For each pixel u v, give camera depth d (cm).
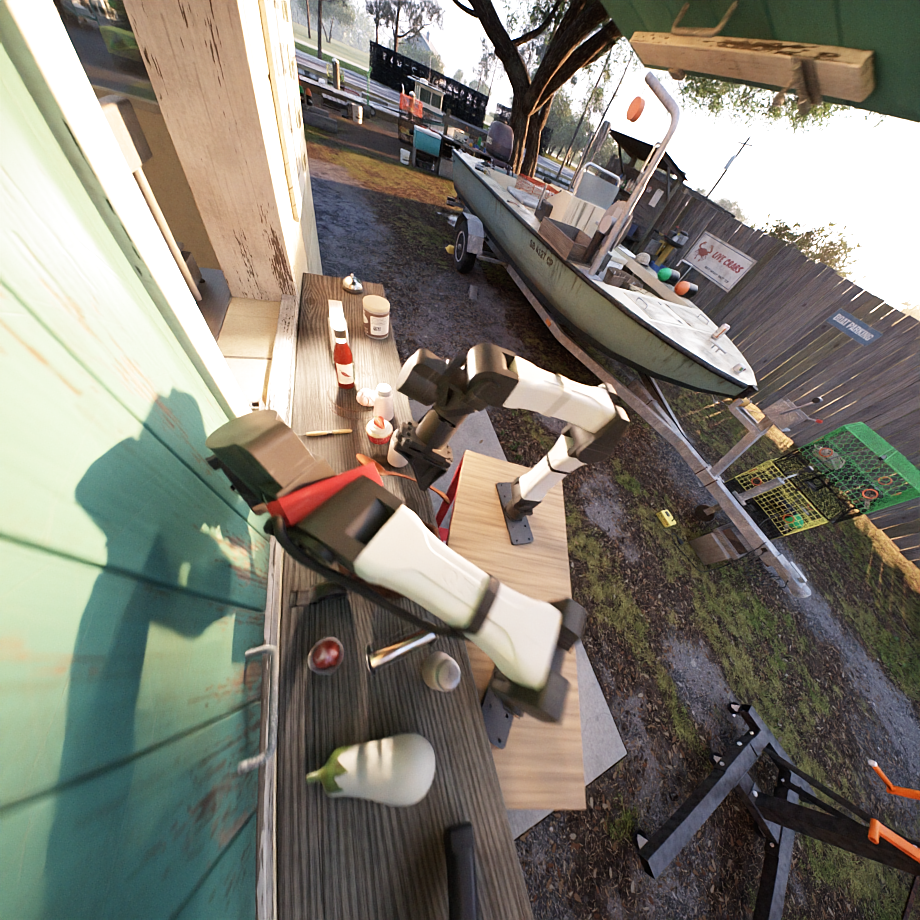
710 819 115.5
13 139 13.4
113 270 20.1
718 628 176.3
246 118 59.6
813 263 356.3
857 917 105.9
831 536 286.2
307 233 132.1
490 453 204.6
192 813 21.2
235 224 73.8
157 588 21.6
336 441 69.2
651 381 277.0
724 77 54.5
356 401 78.5
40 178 14.9
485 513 77.8
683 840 98.3
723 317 456.6
